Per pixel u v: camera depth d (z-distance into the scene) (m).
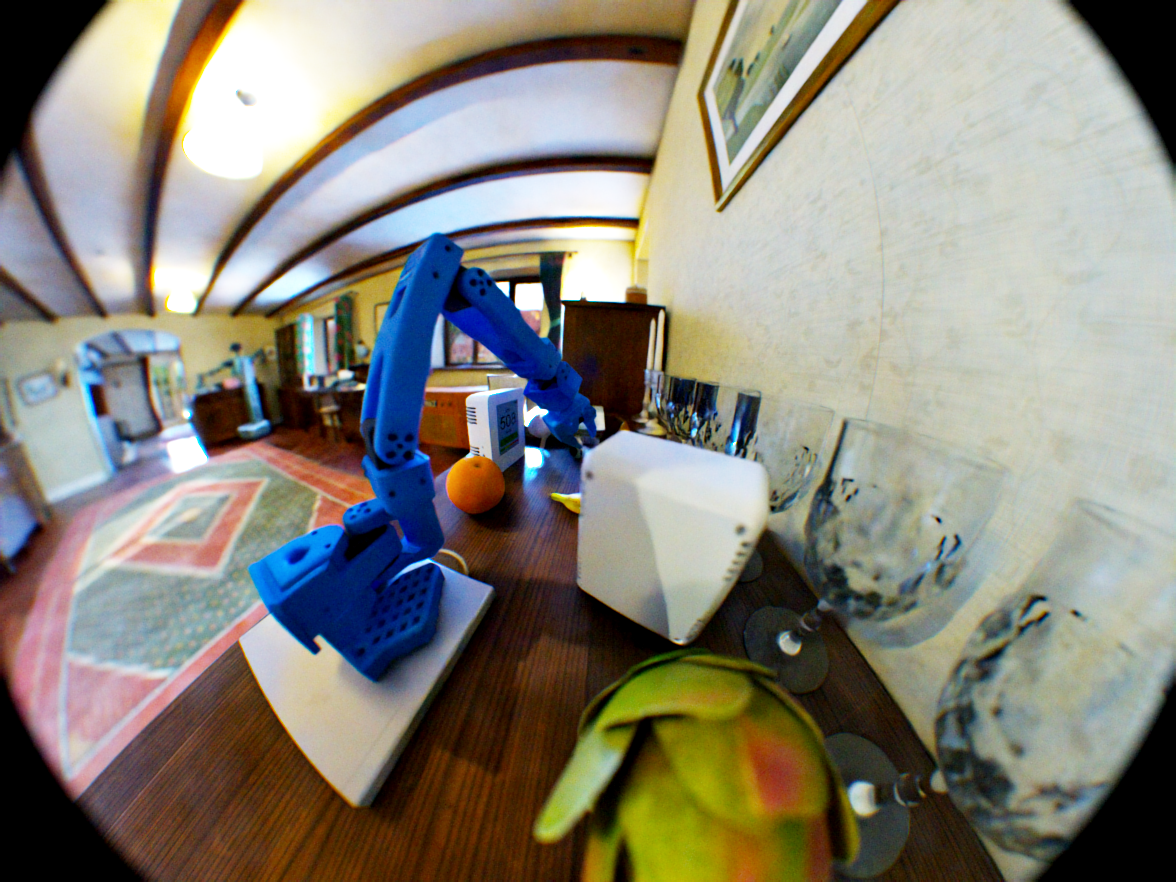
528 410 2.307
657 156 0.750
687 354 0.599
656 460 0.115
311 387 2.170
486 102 0.424
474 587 0.135
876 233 0.078
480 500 0.216
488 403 0.290
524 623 0.124
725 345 0.387
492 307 0.138
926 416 0.067
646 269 1.750
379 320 2.102
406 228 1.264
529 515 0.248
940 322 0.050
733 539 0.078
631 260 1.827
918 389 0.073
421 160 0.657
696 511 0.086
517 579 0.161
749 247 0.269
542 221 1.467
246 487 0.801
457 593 0.126
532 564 0.179
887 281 0.083
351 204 0.767
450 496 0.214
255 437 1.545
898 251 0.066
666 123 0.528
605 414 0.792
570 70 0.322
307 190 0.475
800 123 0.089
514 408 0.365
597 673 0.093
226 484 0.700
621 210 1.324
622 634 0.120
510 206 1.261
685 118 0.361
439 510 0.232
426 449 2.204
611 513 0.116
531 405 2.290
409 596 0.101
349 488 1.265
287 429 2.185
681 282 0.626
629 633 0.120
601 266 1.865
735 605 0.132
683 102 0.336
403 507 0.106
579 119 0.566
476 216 1.328
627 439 0.142
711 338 0.446
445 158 0.696
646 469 0.107
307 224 0.722
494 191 1.067
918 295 0.061
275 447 1.547
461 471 0.216
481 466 0.232
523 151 0.753
